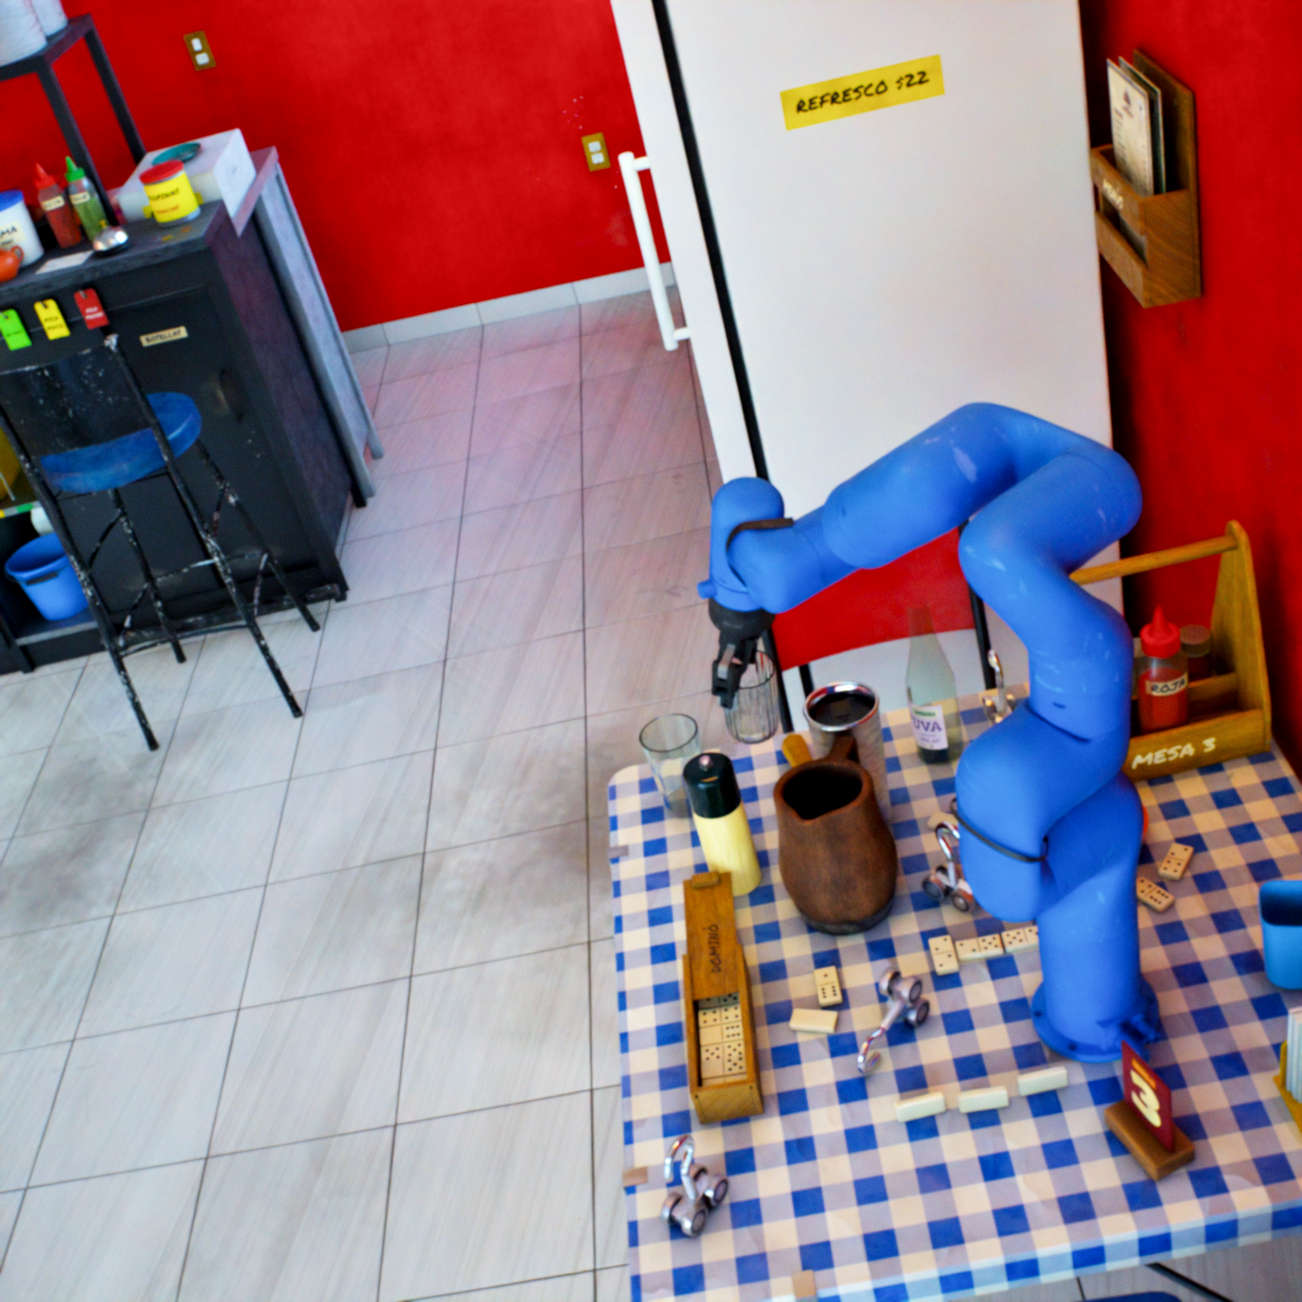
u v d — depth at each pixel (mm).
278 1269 2438
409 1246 2418
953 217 1999
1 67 3470
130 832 3472
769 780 1966
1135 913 1446
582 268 5244
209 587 4036
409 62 4849
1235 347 1713
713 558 1627
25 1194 2684
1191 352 1887
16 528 4258
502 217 5145
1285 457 1627
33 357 3644
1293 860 1660
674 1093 1606
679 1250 1455
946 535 2223
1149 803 1779
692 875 1777
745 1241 1447
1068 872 1348
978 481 1301
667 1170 1419
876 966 1680
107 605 4055
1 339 3607
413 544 4231
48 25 3665
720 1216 1475
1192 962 1584
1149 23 1754
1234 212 1615
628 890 1865
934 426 1323
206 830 3412
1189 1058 1492
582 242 5189
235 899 3199
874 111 1916
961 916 1709
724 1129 1555
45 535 4166
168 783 3591
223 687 3871
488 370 5051
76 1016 3022
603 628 3688
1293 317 1511
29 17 3496
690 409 4494
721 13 1840
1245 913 1618
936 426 1321
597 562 3934
